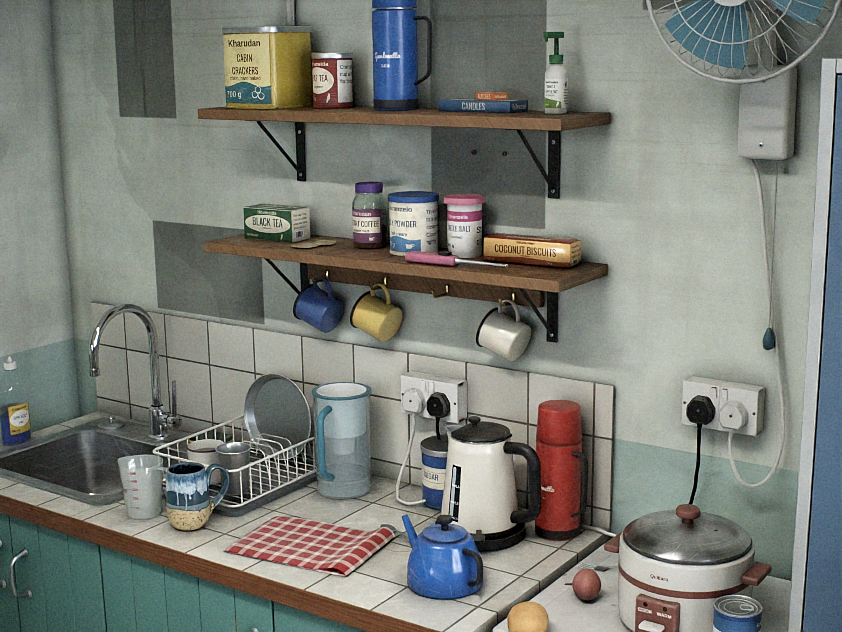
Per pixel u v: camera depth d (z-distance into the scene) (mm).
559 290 2213
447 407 2579
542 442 2395
